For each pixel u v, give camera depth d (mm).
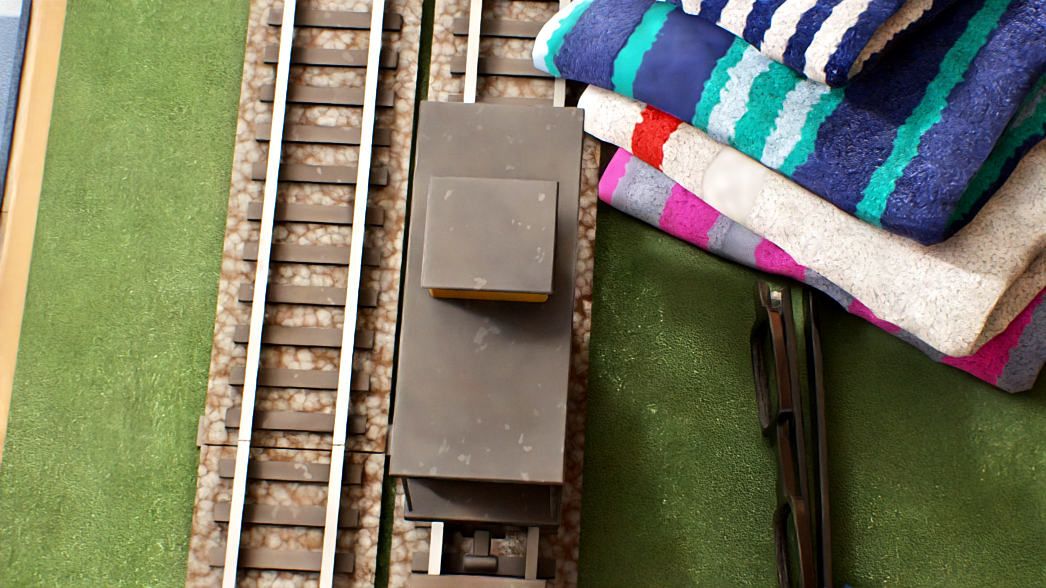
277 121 948
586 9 945
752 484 905
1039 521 898
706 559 894
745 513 901
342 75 963
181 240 944
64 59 973
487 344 827
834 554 894
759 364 920
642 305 931
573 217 843
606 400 917
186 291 936
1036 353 901
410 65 964
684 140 921
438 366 824
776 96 908
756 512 901
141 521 904
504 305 832
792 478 882
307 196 944
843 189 893
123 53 974
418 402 820
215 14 980
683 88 912
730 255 927
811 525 881
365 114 949
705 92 910
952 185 881
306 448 907
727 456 909
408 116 956
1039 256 908
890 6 896
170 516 904
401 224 939
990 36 914
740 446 910
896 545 895
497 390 821
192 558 892
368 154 942
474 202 826
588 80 932
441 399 820
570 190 847
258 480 903
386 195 944
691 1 913
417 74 968
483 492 860
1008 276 891
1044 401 914
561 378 822
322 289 928
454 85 960
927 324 887
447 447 814
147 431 916
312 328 922
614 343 926
